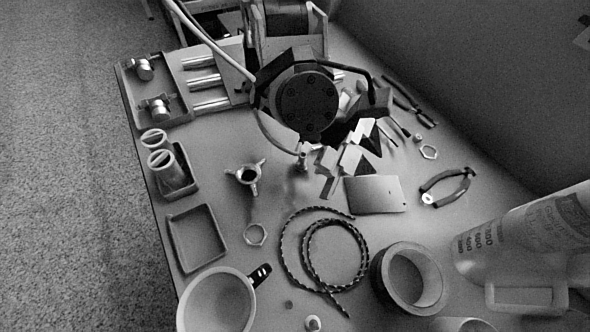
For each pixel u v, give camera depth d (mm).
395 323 350
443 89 621
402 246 363
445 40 569
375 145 379
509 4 444
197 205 403
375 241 411
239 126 525
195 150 484
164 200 424
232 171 447
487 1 471
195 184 417
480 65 525
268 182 457
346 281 375
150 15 1982
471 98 569
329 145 342
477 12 492
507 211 459
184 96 562
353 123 310
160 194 430
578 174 454
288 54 227
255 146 500
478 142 596
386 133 521
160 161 365
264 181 458
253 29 271
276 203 436
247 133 516
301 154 446
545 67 435
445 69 596
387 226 427
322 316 348
